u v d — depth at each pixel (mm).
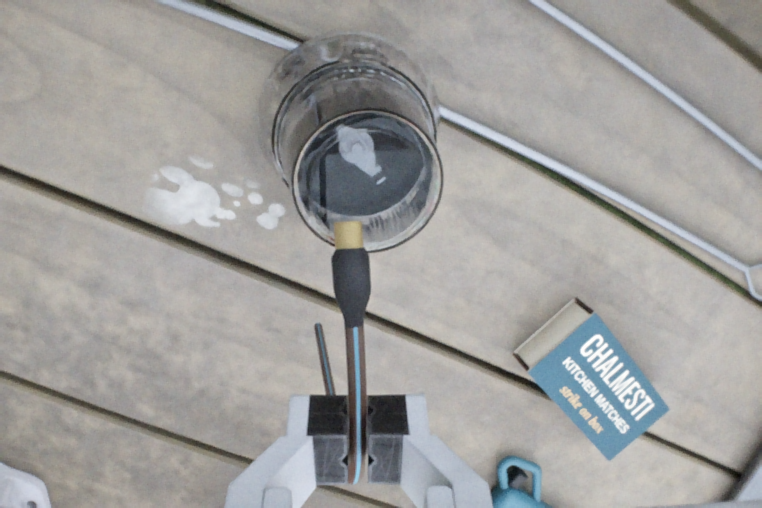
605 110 398
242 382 461
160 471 487
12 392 446
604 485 539
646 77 380
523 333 465
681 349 486
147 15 348
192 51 360
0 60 348
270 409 472
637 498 551
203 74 367
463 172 409
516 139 393
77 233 401
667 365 491
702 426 523
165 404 462
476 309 453
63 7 340
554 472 526
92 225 400
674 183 424
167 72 364
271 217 410
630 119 402
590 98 393
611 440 476
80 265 411
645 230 1231
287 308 439
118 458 479
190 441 487
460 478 136
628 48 380
